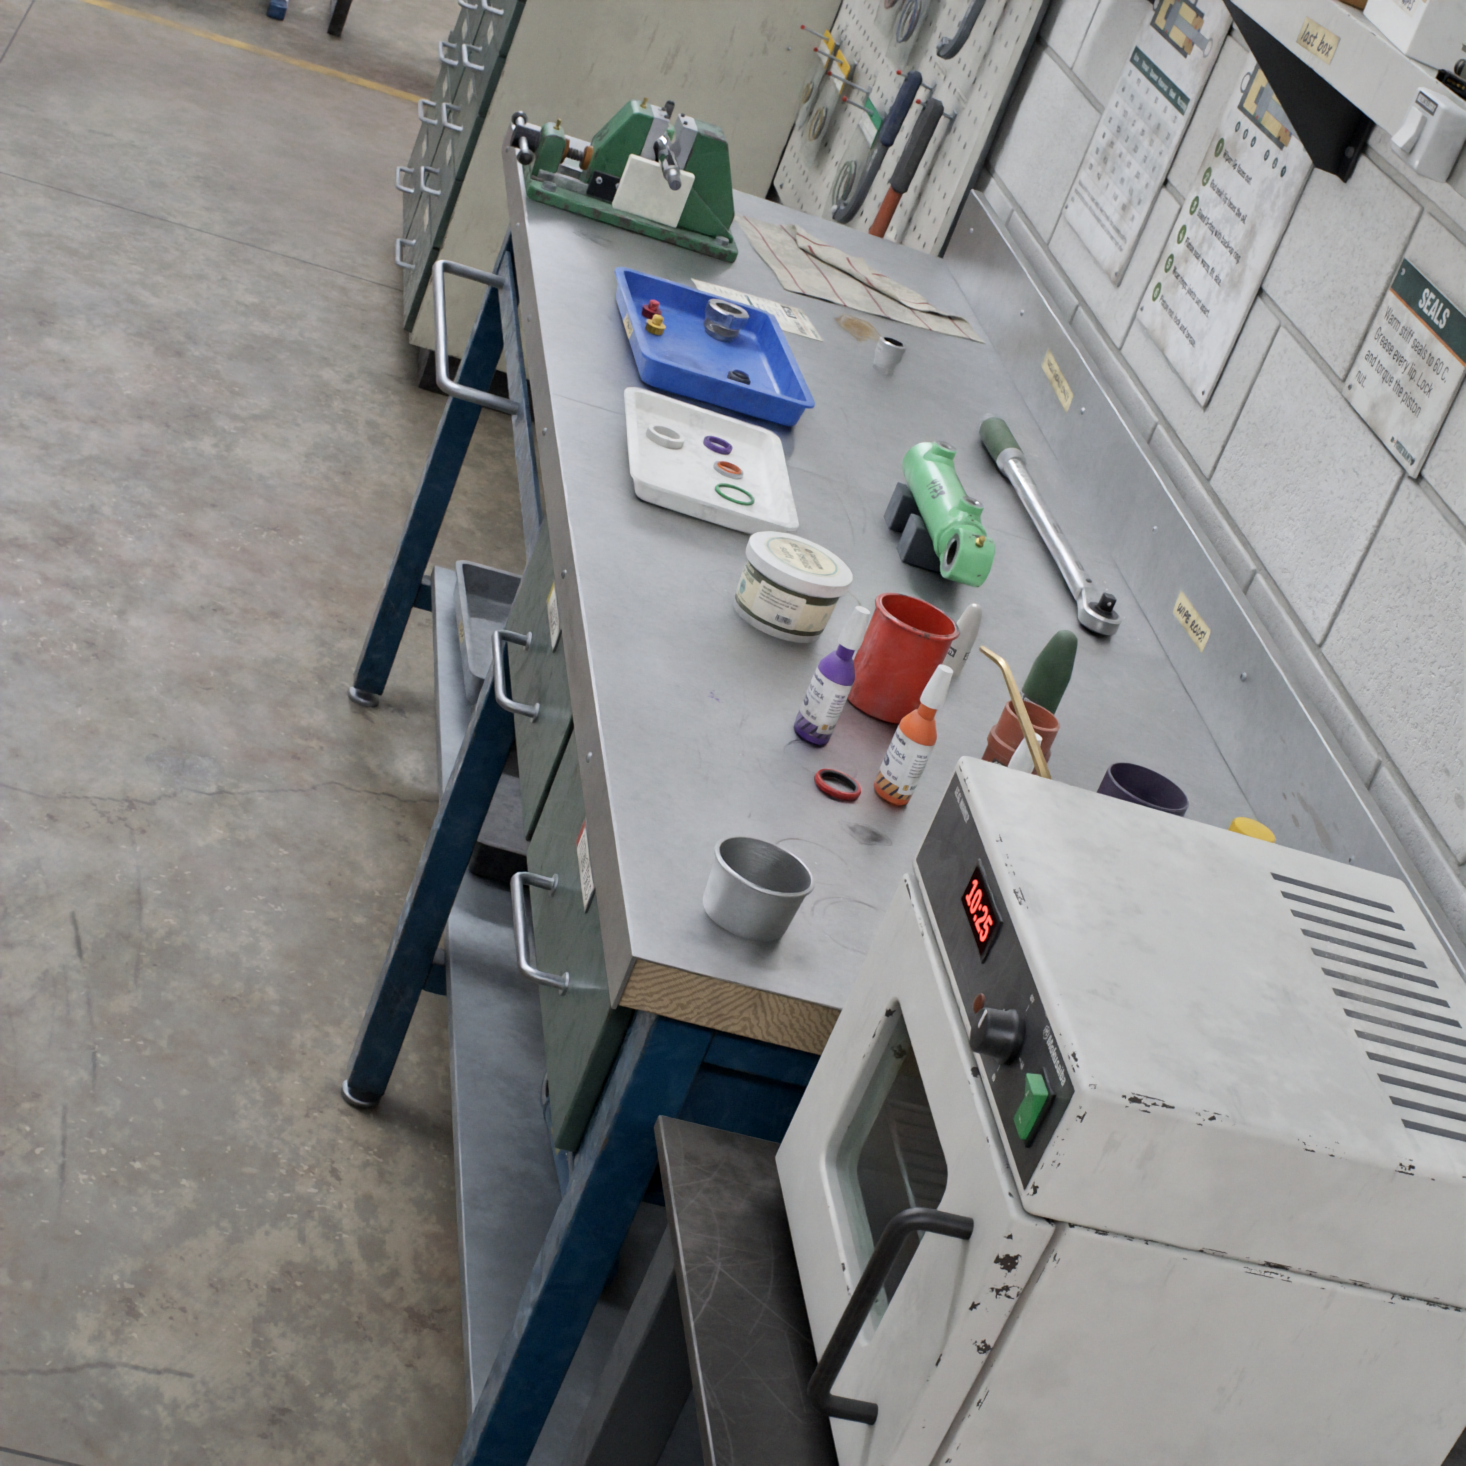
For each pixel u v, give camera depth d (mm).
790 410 2943
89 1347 2613
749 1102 2034
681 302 3163
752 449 2839
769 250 3567
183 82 6522
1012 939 1535
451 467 3857
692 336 3109
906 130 4246
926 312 3579
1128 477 2987
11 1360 2554
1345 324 2670
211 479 4525
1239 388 2883
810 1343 1685
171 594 4103
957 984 1597
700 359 3045
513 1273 2591
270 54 7024
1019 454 3070
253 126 6396
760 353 3144
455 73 5611
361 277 5699
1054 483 3131
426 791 3857
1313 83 2714
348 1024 3278
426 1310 2859
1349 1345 1491
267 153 6243
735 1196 1799
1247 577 2743
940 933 1646
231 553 4304
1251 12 2369
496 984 3036
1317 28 2218
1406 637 2390
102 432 4533
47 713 3658
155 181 5784
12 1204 2757
